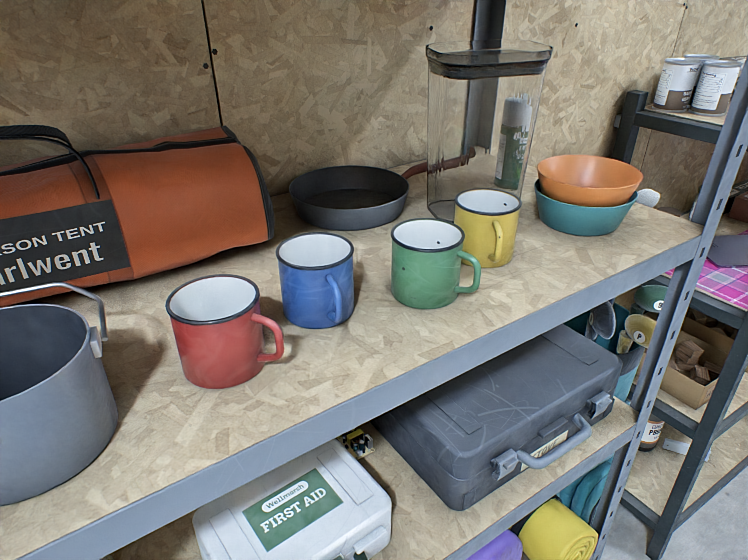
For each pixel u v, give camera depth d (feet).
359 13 2.901
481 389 2.905
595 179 2.792
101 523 1.317
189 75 2.554
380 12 2.968
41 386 1.265
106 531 1.336
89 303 2.118
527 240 2.558
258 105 2.801
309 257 2.093
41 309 1.550
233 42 2.602
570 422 3.012
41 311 1.554
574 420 2.995
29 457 1.308
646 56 4.486
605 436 3.167
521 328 2.034
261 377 1.743
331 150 3.163
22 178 1.928
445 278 2.005
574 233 2.583
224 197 2.222
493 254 2.292
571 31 3.868
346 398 1.658
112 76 2.381
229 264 2.377
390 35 3.062
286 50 2.762
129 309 2.081
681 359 5.523
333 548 2.295
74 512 1.333
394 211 2.695
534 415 2.747
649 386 3.083
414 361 1.806
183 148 2.248
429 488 2.864
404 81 3.246
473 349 1.912
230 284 1.795
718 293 4.527
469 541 2.610
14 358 1.606
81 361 1.365
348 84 3.043
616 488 3.539
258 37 2.657
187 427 1.563
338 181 3.089
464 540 2.614
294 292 1.895
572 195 2.471
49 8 2.165
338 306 1.813
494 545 3.235
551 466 2.984
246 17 2.588
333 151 3.174
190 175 2.137
